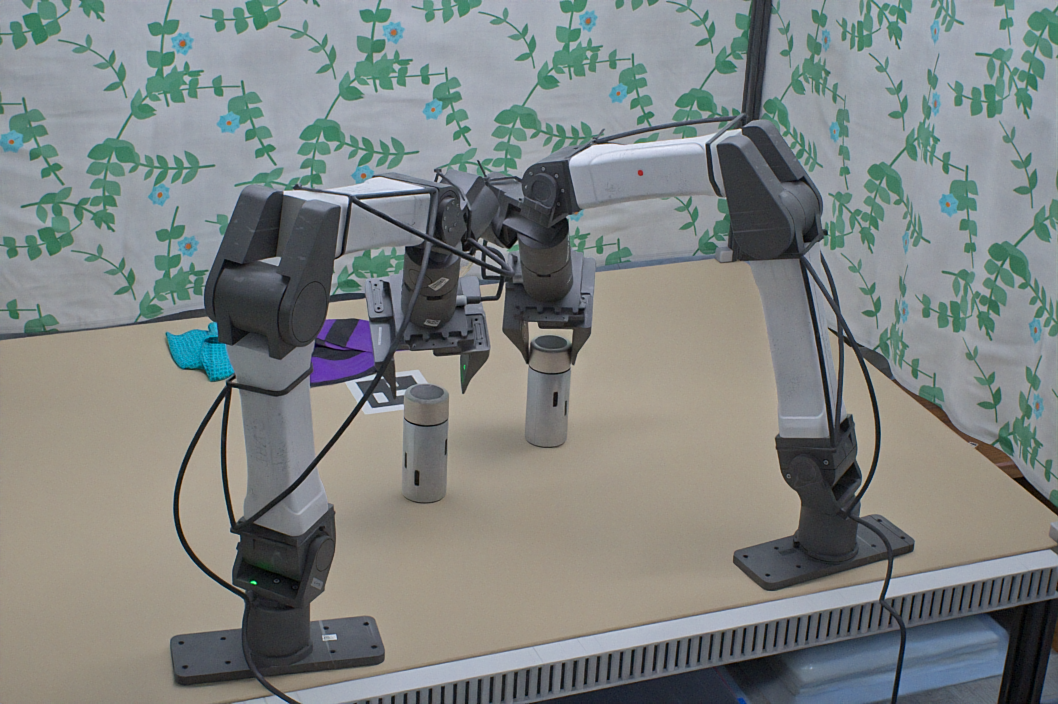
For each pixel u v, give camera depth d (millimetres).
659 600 1925
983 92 2189
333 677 1779
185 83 2373
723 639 1901
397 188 1764
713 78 2651
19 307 2407
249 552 1762
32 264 2386
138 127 2361
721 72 2650
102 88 2318
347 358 2391
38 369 2331
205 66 2374
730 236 2745
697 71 2639
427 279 1874
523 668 1814
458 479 2132
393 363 1951
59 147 2333
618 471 2166
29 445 2156
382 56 2448
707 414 2306
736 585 1958
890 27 2345
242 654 1788
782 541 2022
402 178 1825
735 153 1852
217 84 2389
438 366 2391
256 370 1645
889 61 2358
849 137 2454
